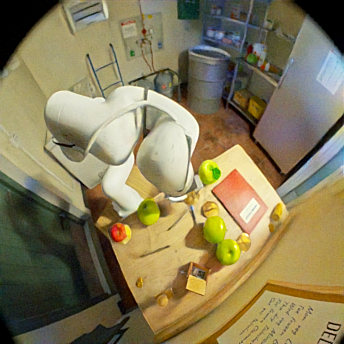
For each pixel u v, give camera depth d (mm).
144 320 572
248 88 1866
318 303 87
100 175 1461
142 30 1117
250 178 518
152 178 178
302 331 78
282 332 101
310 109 764
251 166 540
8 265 316
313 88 633
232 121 1964
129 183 711
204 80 1501
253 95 1711
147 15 989
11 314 208
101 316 718
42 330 270
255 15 895
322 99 606
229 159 553
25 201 610
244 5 882
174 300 369
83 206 1332
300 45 504
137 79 1717
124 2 736
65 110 140
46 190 788
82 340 270
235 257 349
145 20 1038
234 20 964
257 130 1531
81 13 559
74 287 773
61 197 955
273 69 1163
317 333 59
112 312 863
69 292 693
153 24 1128
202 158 1686
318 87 585
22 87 555
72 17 565
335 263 111
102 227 625
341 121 621
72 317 485
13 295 271
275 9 632
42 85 900
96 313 692
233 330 176
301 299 119
